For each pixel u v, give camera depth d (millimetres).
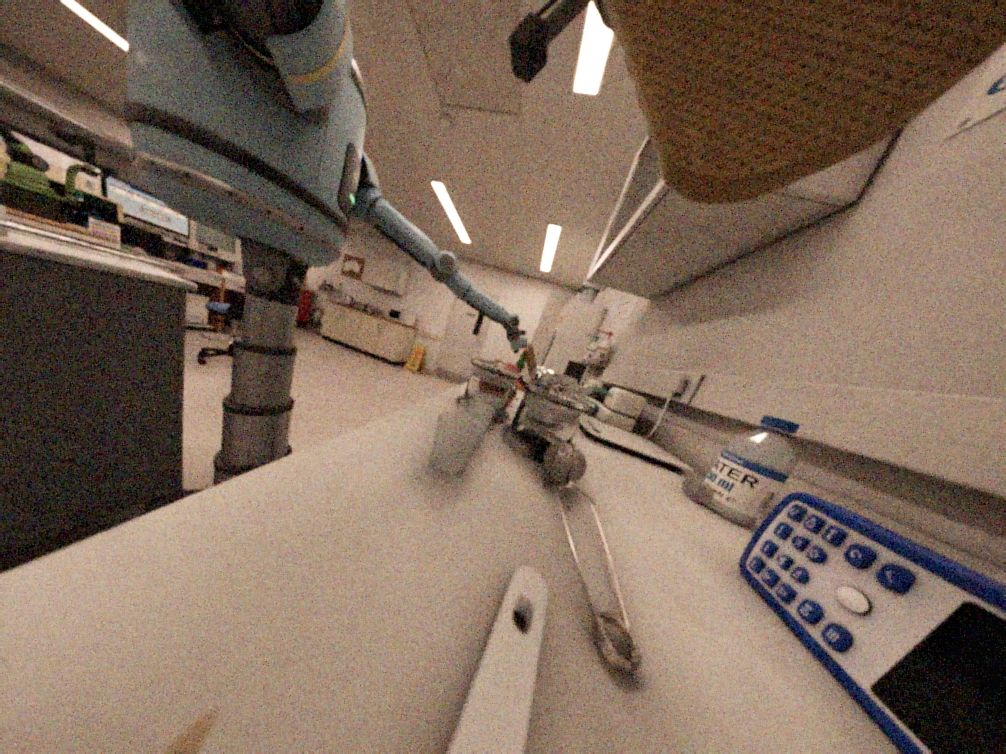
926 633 92
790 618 134
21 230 397
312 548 95
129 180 4693
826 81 70
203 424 1241
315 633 70
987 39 55
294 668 62
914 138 320
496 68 1152
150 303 563
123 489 633
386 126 1761
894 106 64
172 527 84
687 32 88
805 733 84
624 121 1203
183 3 240
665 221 547
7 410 439
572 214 2092
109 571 67
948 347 236
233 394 498
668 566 155
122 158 4522
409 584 94
